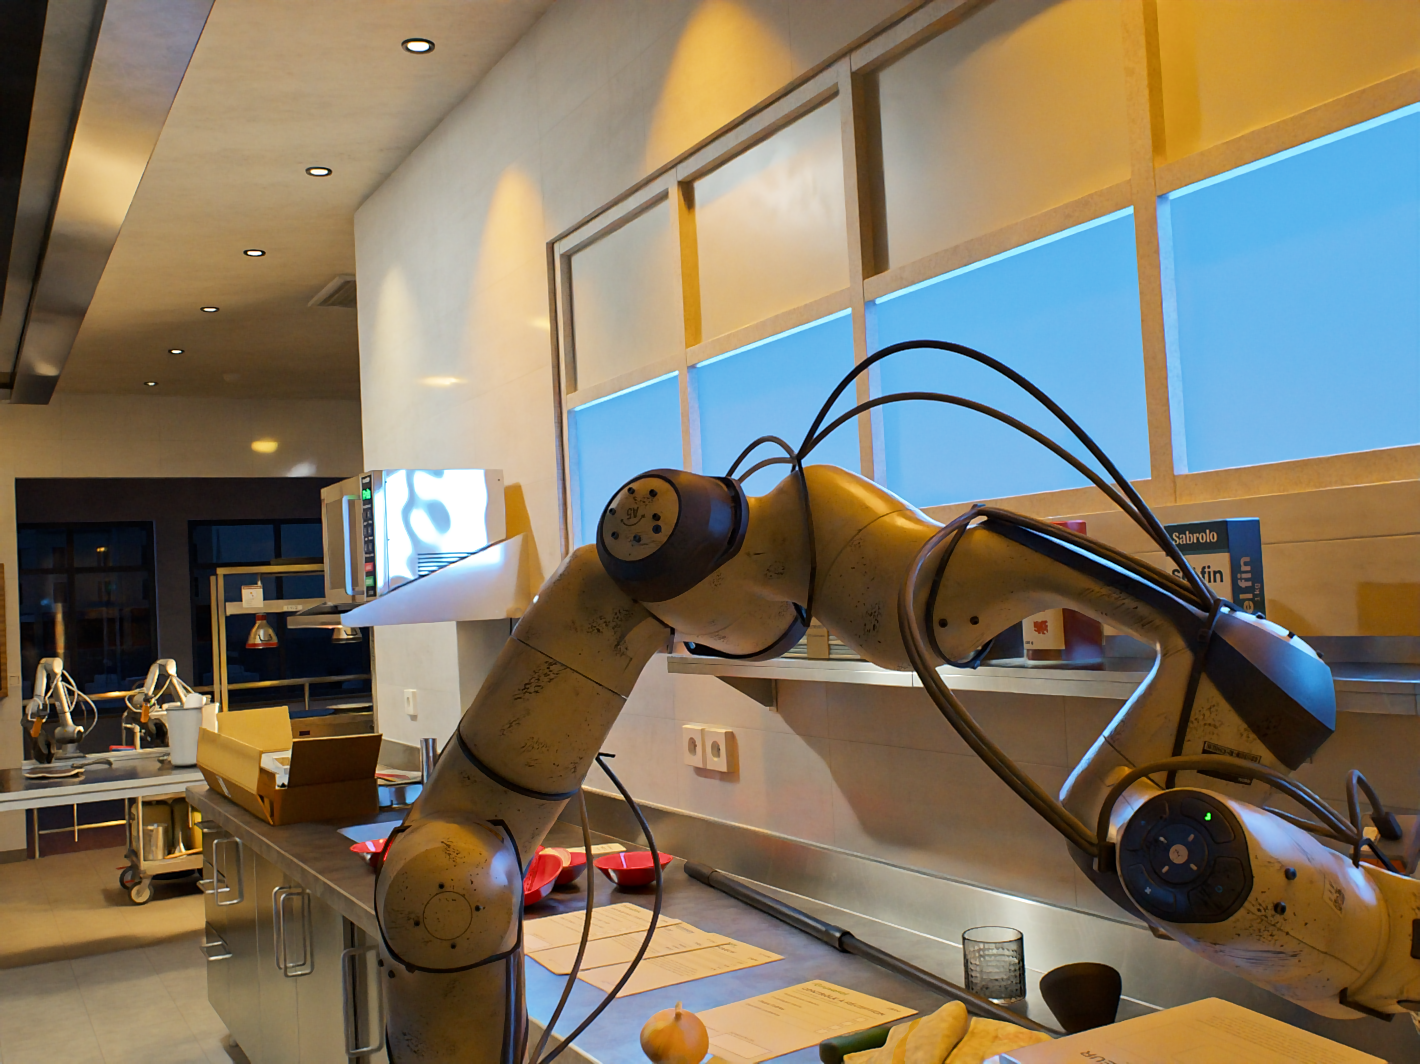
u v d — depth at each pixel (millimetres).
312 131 4248
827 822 2442
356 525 3679
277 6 3363
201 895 7136
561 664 1045
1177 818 700
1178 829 698
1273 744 750
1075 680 1619
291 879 3400
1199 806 695
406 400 4615
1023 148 2021
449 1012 1001
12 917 6836
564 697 1043
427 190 4356
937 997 1848
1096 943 1843
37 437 8661
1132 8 1795
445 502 3628
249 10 3377
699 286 2899
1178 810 702
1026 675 1692
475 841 990
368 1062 2893
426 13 3446
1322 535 1545
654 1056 1598
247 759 3788
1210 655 764
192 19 1119
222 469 9213
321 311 6791
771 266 2645
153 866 6976
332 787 3745
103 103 1290
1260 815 698
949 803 2140
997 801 2041
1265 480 1634
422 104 4068
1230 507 1655
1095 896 1869
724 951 2136
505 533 3706
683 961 2091
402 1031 1021
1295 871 679
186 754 5850
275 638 7576
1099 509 1872
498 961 995
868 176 2359
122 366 7971
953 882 2108
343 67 3761
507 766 1047
